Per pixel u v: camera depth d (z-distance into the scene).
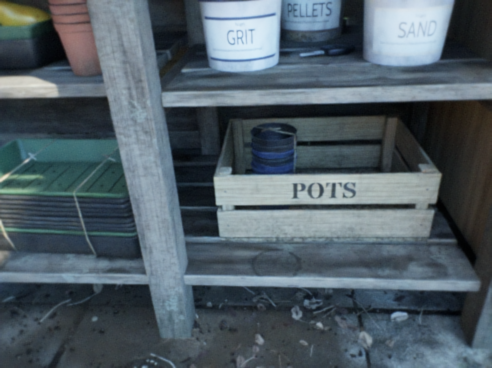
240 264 0.766
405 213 0.764
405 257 0.760
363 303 0.856
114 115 0.584
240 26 0.649
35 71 0.767
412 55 0.652
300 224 0.791
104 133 1.281
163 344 0.789
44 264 0.799
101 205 0.733
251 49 0.670
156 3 1.084
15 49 0.752
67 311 0.877
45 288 0.946
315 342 0.775
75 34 0.672
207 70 0.722
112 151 0.945
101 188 0.849
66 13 0.655
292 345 0.772
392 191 0.743
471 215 0.830
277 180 0.748
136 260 0.795
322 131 1.006
